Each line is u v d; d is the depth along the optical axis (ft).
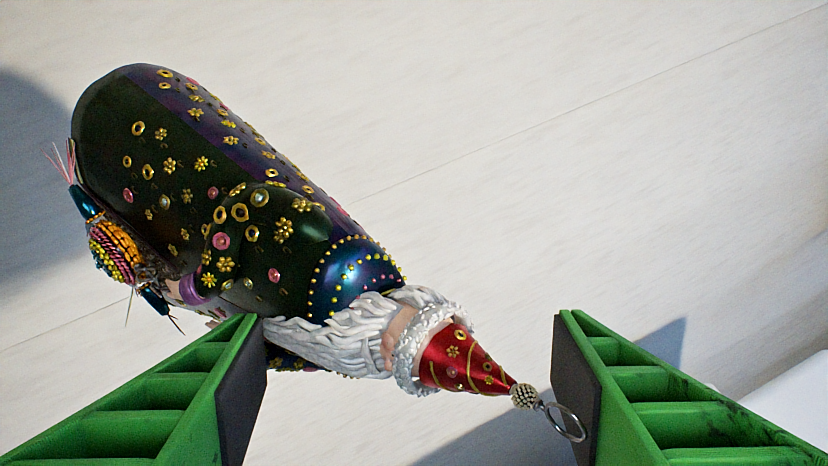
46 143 0.855
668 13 1.222
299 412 1.546
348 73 0.995
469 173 1.297
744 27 1.336
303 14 0.915
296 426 1.568
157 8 0.828
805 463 0.270
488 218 1.390
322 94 0.994
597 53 1.197
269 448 1.567
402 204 1.263
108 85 0.488
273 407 1.406
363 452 1.746
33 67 0.801
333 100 1.008
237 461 0.357
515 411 2.102
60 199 0.902
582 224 1.544
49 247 0.931
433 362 0.376
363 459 1.763
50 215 0.907
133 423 0.299
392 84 1.039
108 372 1.167
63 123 0.851
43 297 0.968
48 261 0.942
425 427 1.813
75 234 0.938
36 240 0.917
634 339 2.196
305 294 0.400
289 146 1.016
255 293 0.428
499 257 1.474
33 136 0.843
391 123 1.078
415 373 0.392
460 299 1.491
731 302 2.368
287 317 0.418
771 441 0.286
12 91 0.804
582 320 0.413
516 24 1.083
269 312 0.429
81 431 0.299
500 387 0.365
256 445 1.540
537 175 1.387
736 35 1.339
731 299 2.356
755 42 1.471
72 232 0.935
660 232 1.816
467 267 1.444
